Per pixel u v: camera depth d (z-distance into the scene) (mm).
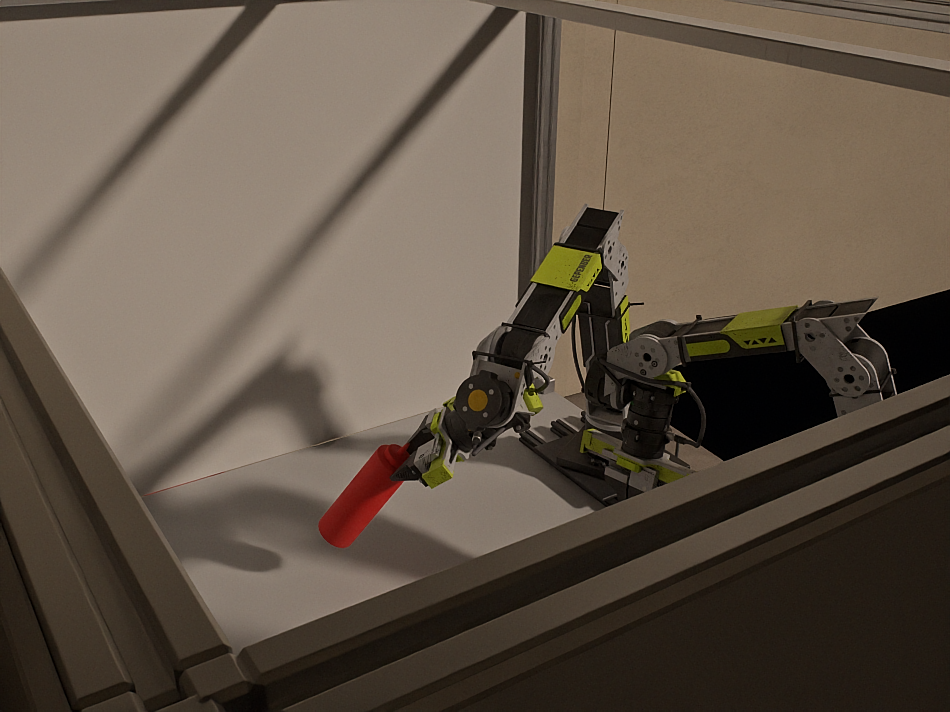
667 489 243
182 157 1470
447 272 1805
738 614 219
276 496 1644
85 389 1522
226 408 1665
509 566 216
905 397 286
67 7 1316
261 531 1558
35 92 1333
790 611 231
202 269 1552
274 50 1485
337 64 1546
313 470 1715
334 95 1562
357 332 1749
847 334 1135
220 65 1450
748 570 216
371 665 199
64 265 1437
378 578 1458
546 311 1314
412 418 1877
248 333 1635
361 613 202
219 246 1553
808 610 235
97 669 188
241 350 1640
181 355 1586
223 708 182
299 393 1731
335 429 1801
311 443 1784
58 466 263
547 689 192
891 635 264
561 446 1740
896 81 684
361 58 1563
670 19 858
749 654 228
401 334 1801
